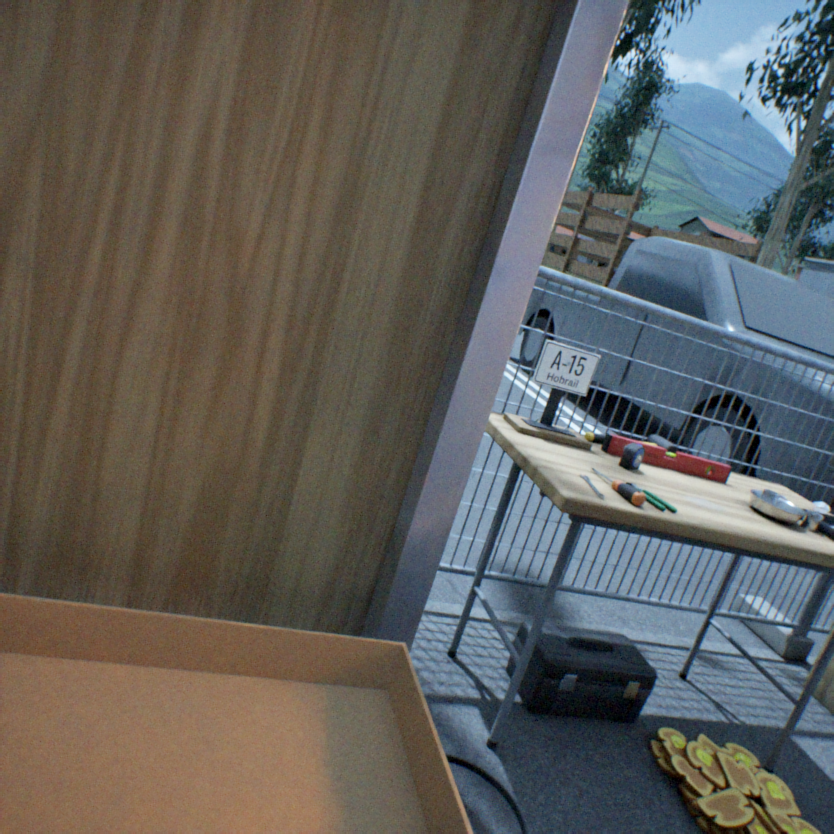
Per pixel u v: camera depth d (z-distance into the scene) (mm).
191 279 487
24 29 418
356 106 478
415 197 507
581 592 2535
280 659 455
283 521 563
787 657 2896
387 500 581
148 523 535
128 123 447
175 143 458
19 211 448
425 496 547
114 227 464
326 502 567
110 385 496
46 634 410
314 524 571
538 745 1872
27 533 515
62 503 514
